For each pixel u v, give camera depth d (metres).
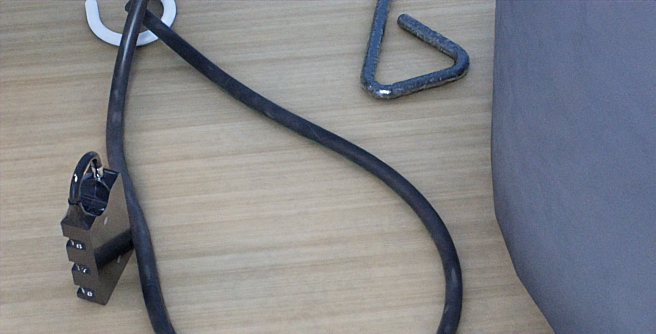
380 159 0.680
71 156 0.683
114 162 0.672
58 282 0.646
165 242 0.657
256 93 0.694
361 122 0.692
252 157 0.681
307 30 0.723
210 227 0.661
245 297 0.641
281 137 0.688
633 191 0.522
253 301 0.640
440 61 0.711
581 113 0.521
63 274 0.648
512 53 0.568
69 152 0.684
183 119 0.694
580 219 0.561
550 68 0.531
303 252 0.653
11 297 0.642
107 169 0.616
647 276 0.547
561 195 0.566
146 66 0.711
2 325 0.634
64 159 0.682
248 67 0.710
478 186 0.671
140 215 0.657
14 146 0.686
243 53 0.715
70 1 0.734
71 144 0.686
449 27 0.723
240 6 0.732
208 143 0.686
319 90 0.702
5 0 0.735
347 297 0.640
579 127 0.527
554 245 0.592
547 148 0.561
